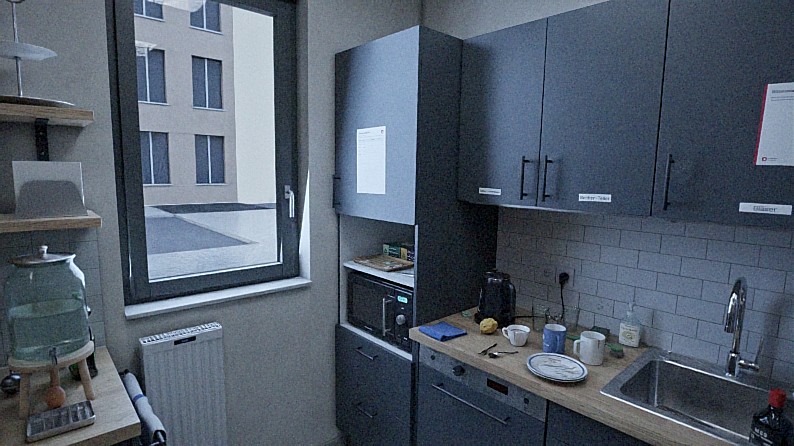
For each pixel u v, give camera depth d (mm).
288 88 2005
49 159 1365
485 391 1539
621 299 1706
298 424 2153
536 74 1553
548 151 1542
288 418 2108
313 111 2013
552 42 1497
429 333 1694
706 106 1174
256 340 1943
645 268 1630
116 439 1047
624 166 1350
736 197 1139
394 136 1775
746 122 1110
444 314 1921
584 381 1345
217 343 1723
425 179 1738
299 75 2031
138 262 1654
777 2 1042
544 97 1536
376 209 1903
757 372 1333
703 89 1176
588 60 1408
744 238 1392
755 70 1087
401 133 1742
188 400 1668
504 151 1681
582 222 1803
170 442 1635
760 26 1071
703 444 1029
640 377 1435
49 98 1347
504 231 2102
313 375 2183
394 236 2438
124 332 1571
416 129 1675
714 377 1390
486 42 1704
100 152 1459
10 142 1294
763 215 1099
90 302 1479
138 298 1668
